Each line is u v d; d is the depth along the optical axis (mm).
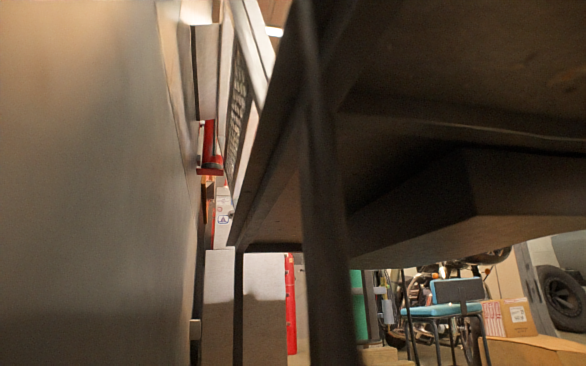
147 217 531
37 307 189
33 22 172
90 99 265
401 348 3491
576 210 629
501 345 1666
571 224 711
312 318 391
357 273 2281
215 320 2054
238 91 980
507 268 3077
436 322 2540
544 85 515
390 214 848
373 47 362
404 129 543
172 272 909
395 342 3462
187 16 969
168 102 695
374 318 1817
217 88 1384
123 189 383
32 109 176
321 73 403
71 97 227
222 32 1060
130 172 411
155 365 637
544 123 600
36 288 187
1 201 153
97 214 297
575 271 4437
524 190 614
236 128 1130
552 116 612
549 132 593
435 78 498
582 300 4193
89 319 276
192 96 1307
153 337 618
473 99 554
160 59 577
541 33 407
